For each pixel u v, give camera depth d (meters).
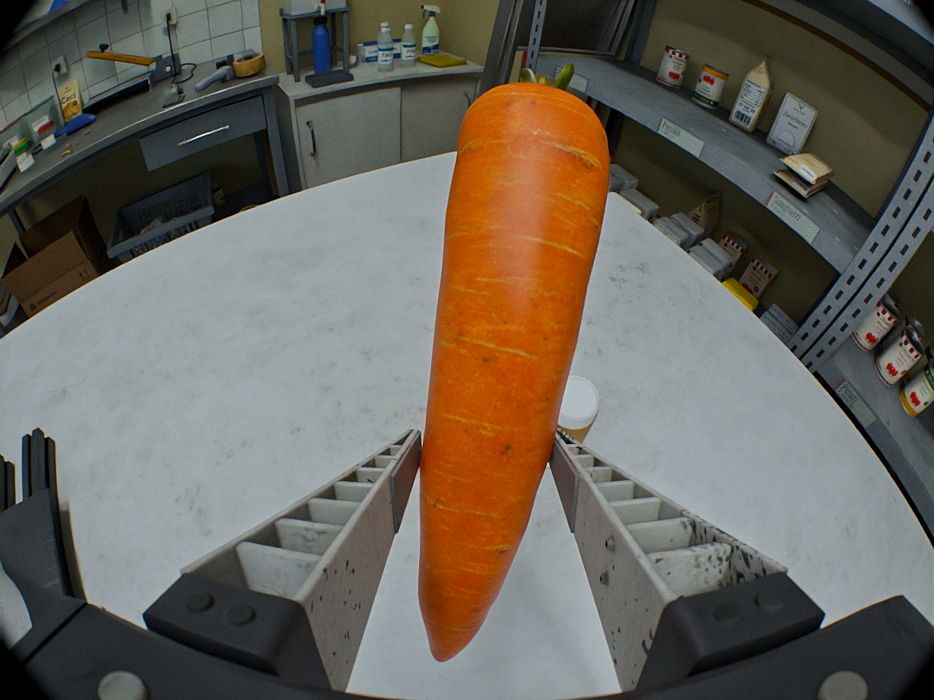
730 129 0.742
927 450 0.448
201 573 0.051
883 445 0.487
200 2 1.005
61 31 0.635
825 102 0.639
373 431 0.418
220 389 0.424
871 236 0.424
